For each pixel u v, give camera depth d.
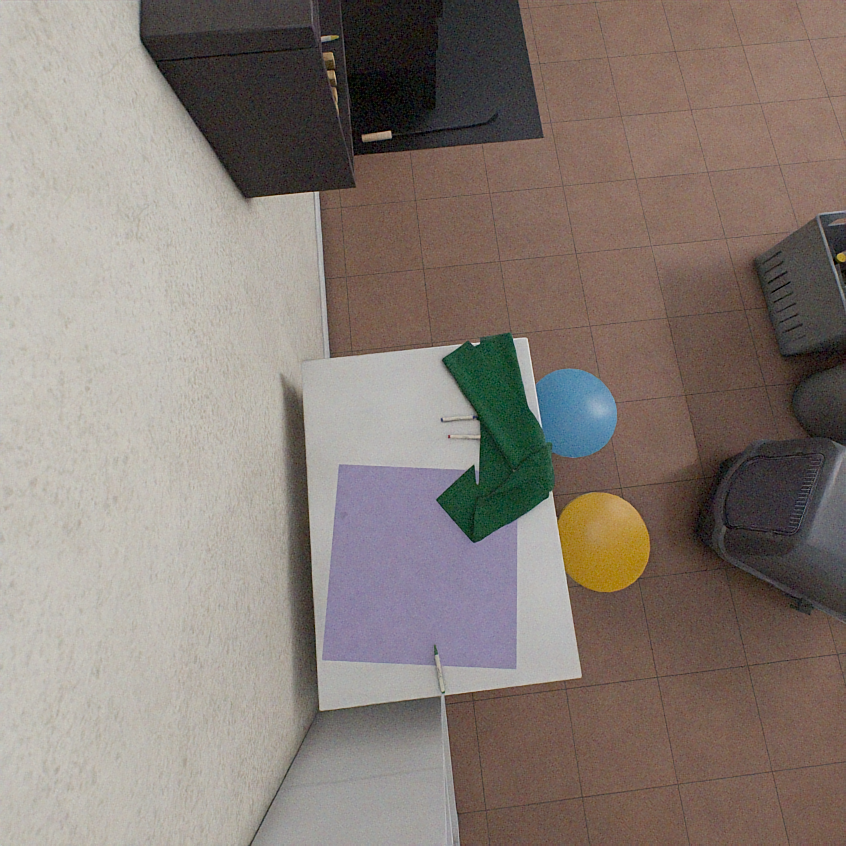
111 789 0.363
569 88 1.613
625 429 1.360
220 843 0.511
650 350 1.412
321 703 0.775
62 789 0.319
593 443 1.066
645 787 1.168
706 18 1.680
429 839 0.552
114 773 0.368
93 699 0.355
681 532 1.299
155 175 0.527
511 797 1.162
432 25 1.300
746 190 1.531
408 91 1.603
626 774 1.174
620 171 1.544
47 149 0.369
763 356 1.410
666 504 1.315
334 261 1.469
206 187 0.661
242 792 0.574
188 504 0.521
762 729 1.197
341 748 0.769
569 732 1.193
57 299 0.362
